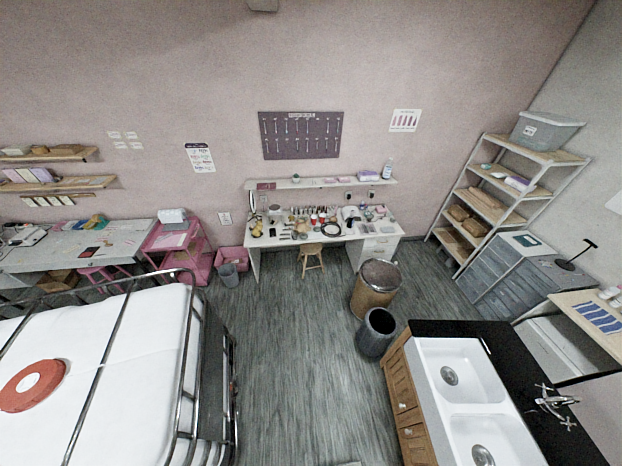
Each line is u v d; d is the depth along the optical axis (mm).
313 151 2140
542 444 997
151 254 2803
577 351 1684
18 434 801
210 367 1271
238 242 2874
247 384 1881
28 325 1104
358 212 2465
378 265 2121
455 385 1353
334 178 2291
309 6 1453
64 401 878
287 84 1738
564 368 1635
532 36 1747
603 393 1447
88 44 1430
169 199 2296
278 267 2882
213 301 2475
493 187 2574
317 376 1942
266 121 1892
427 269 2932
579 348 1702
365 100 1900
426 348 1505
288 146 2071
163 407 890
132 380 939
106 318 1144
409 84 1862
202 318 1350
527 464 1057
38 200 2078
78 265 2006
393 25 1580
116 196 2189
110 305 1201
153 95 1666
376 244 2427
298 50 1602
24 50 1409
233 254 2952
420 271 2902
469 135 2273
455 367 1429
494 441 1162
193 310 1231
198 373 1124
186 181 2184
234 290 2593
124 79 1577
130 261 2063
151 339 1070
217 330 1559
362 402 1809
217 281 2684
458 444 1149
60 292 1216
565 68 1854
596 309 1604
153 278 2284
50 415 844
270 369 1973
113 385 923
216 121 1849
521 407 1099
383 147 2230
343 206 2700
